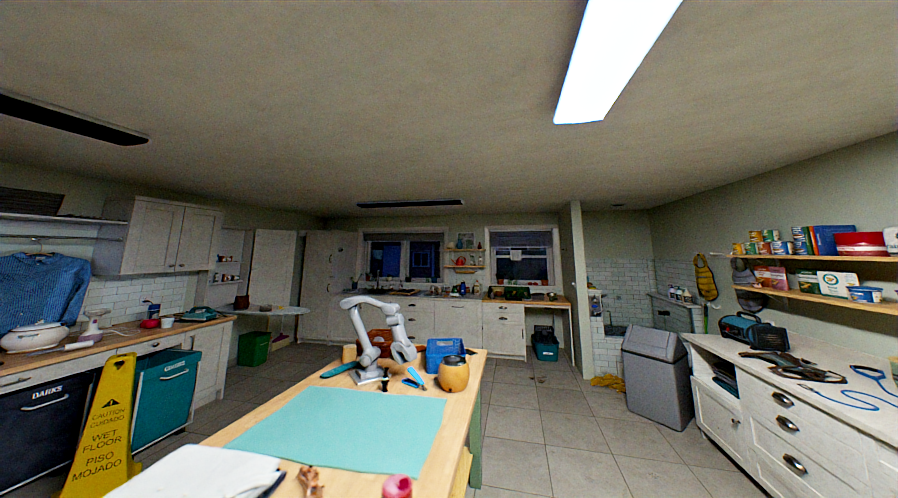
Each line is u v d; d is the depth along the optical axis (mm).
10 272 1692
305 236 4071
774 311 1929
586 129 1276
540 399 2369
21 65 837
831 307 1579
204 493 630
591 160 1712
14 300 1723
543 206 3470
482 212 4008
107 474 1394
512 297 3306
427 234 4301
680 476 1559
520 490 1468
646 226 3658
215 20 674
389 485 633
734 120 1188
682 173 1997
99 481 1374
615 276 3624
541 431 1948
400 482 641
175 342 2066
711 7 637
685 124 1225
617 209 3717
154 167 1857
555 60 815
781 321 1880
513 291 3806
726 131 1297
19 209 1629
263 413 1012
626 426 2004
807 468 1184
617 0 563
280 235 3421
